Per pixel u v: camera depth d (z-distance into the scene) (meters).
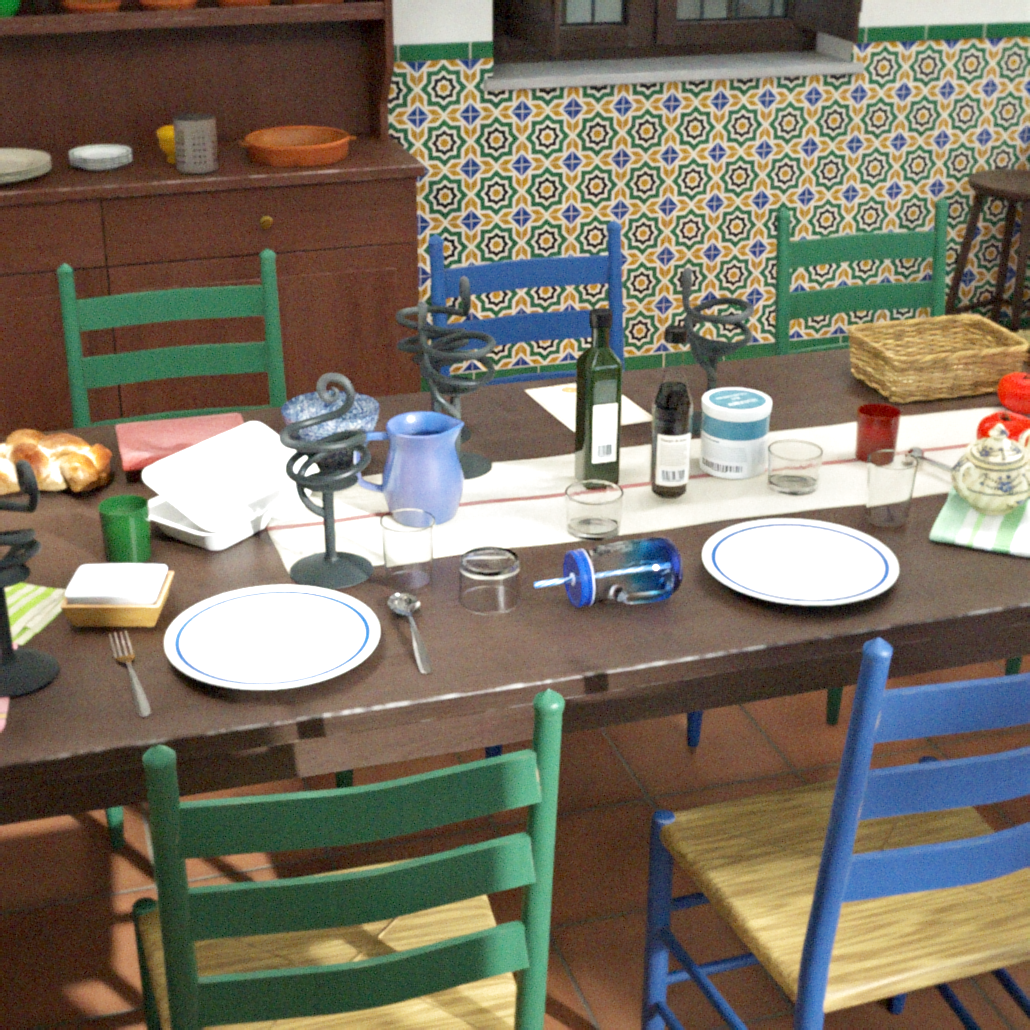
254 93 4.207
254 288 2.950
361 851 2.834
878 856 1.756
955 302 4.911
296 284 3.998
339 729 1.842
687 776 3.053
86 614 1.996
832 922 1.780
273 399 3.006
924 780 1.705
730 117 4.662
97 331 3.899
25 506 1.837
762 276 4.899
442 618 2.040
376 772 3.062
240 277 3.953
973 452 2.288
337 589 2.113
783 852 2.090
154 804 1.434
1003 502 2.263
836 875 1.742
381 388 4.176
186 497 2.178
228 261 3.928
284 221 3.931
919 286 3.365
